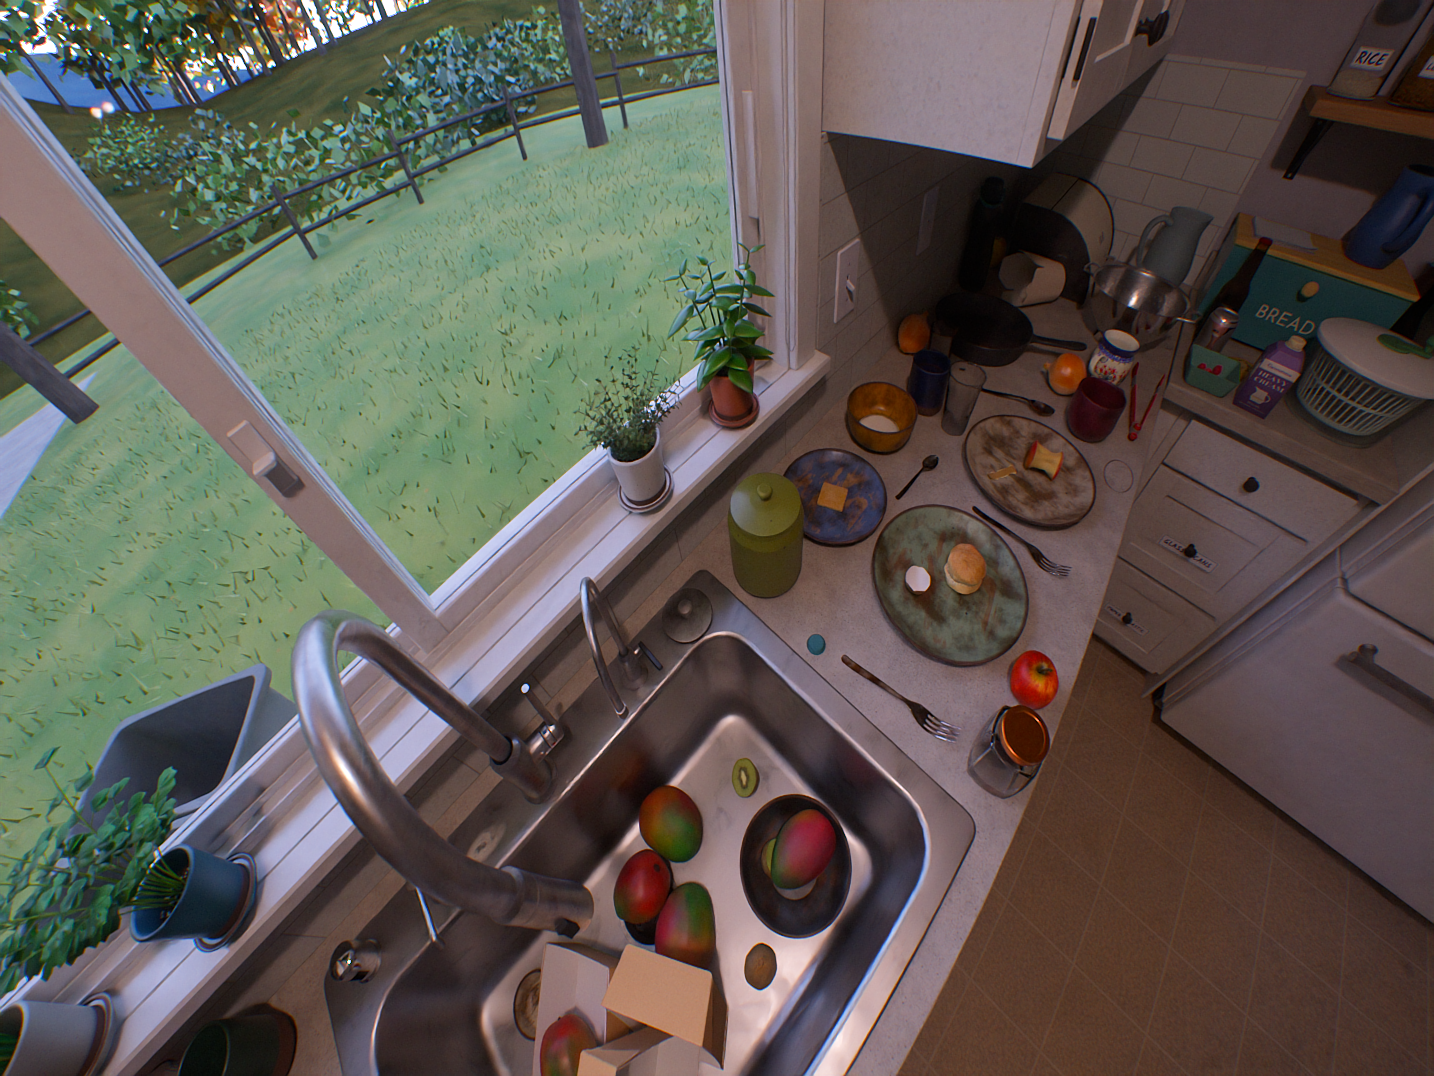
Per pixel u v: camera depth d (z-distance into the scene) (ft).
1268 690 3.039
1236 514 3.022
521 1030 1.938
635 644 2.355
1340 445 2.397
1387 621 2.256
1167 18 1.518
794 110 1.628
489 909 0.837
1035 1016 3.251
